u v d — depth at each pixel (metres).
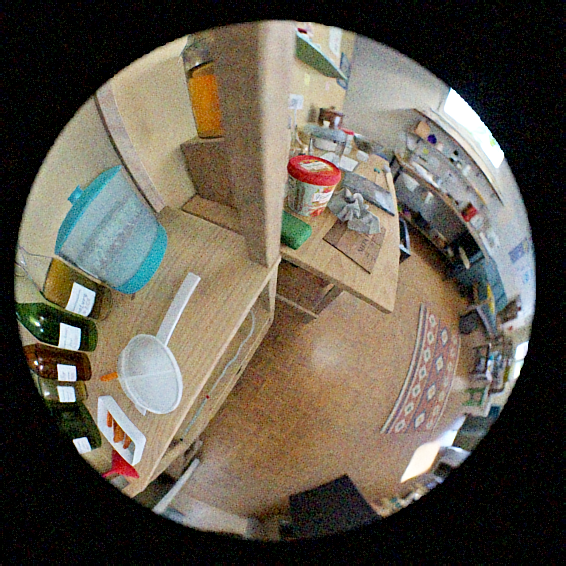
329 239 0.291
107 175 0.062
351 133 0.500
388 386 0.758
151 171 0.197
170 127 0.153
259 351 0.892
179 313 0.169
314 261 0.275
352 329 0.949
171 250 0.211
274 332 0.941
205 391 0.412
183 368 0.146
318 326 0.959
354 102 0.652
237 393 0.775
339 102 0.669
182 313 0.173
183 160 0.253
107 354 0.131
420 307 1.003
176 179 0.274
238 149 0.065
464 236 0.901
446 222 1.064
